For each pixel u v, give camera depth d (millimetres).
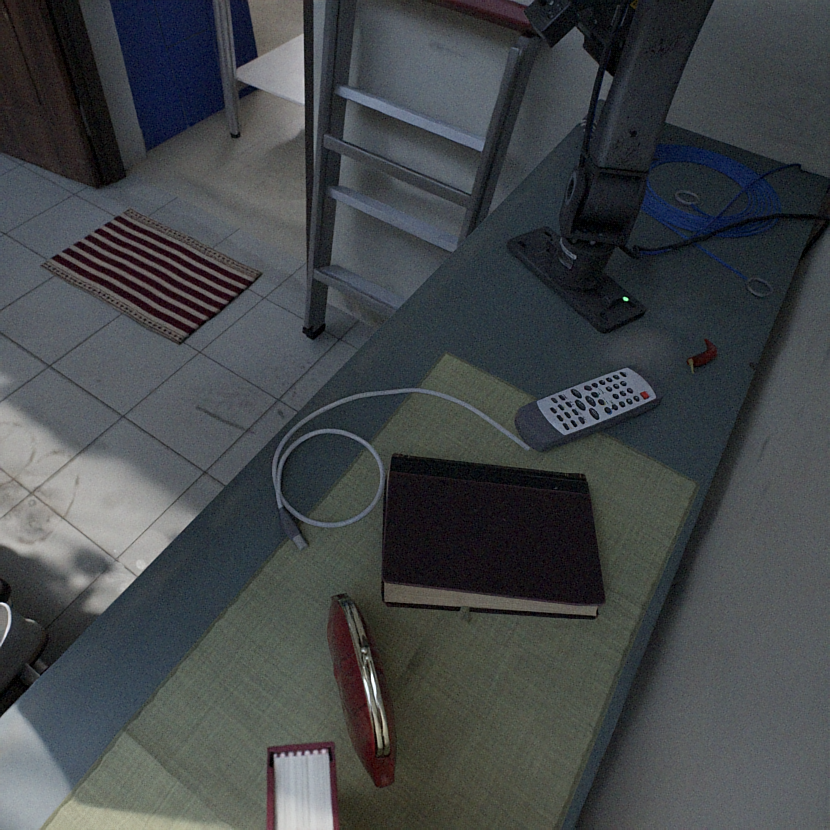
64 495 1525
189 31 2389
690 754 396
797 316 791
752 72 966
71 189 2268
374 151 1485
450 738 469
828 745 276
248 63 2429
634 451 639
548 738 473
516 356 713
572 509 561
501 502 562
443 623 522
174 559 546
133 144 2335
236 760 455
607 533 580
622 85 626
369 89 1382
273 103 2718
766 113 989
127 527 1483
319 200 1507
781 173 979
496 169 1255
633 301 761
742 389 700
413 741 466
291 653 501
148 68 2308
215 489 1556
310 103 1502
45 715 468
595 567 529
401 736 468
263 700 479
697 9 571
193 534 561
